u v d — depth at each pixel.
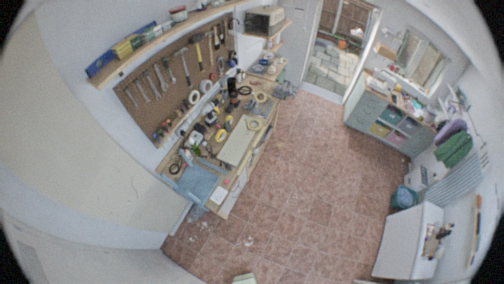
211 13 0.766
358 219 1.763
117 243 0.899
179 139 1.363
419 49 1.324
